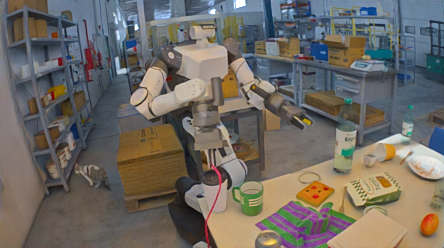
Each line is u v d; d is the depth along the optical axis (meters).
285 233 0.712
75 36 4.847
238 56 1.390
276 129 3.439
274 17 8.389
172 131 2.443
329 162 1.075
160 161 2.034
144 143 2.239
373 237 0.532
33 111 2.110
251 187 0.866
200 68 1.201
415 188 0.756
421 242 0.515
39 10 2.183
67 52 4.061
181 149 2.059
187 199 1.708
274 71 4.551
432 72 5.493
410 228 0.587
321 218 0.683
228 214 0.853
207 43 1.243
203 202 0.935
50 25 3.077
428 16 6.535
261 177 2.360
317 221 0.646
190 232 1.561
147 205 2.116
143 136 2.403
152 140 2.284
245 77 1.382
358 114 2.720
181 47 1.257
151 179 2.065
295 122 0.984
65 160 2.677
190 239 1.604
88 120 4.343
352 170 0.980
